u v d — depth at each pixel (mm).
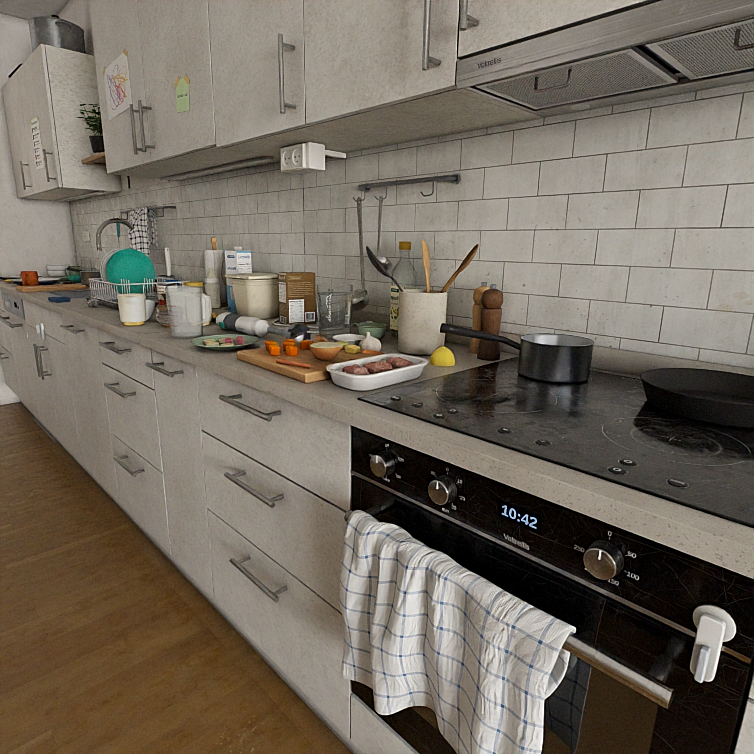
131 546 2011
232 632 1573
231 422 1224
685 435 726
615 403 872
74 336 2120
